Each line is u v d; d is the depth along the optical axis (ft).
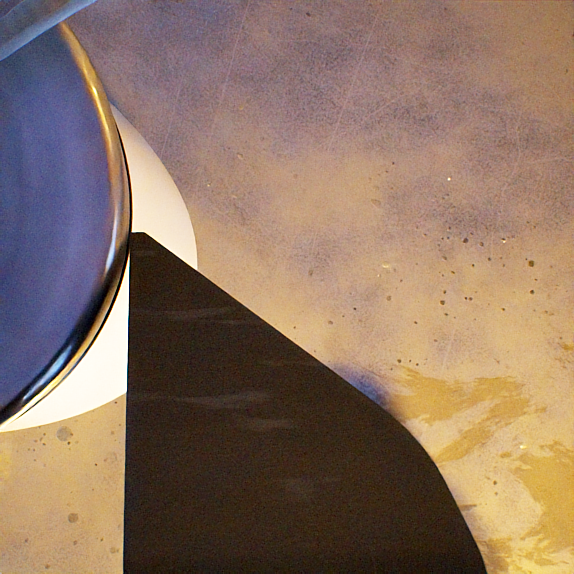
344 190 1.232
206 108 1.222
